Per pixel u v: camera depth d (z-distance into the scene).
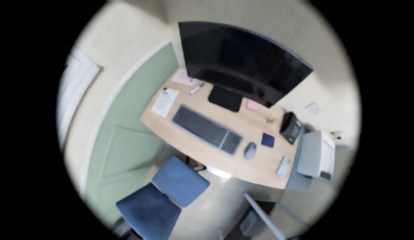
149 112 0.518
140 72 0.382
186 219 0.698
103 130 0.252
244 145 0.456
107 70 0.188
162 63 0.509
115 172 0.346
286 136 0.436
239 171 0.405
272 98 0.339
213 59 0.310
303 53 0.176
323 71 0.151
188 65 0.391
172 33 0.396
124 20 0.120
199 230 0.608
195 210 0.781
